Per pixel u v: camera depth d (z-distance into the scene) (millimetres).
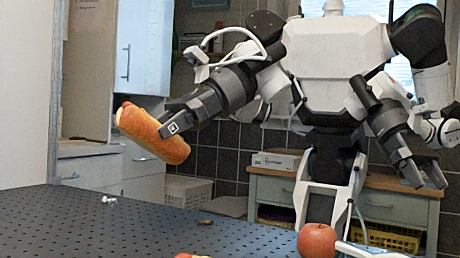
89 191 1051
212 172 2632
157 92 2105
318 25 1069
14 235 684
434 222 1724
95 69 1878
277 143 2428
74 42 1941
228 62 756
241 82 753
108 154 1687
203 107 692
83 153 1545
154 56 2065
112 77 1834
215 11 2622
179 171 2749
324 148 1152
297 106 1127
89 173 1601
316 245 615
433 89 1052
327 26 1055
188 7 2716
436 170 874
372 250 710
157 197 2163
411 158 851
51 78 1111
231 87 741
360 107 970
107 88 1845
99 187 1666
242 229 792
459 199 1994
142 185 2047
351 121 1093
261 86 792
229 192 2575
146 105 2252
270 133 2448
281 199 2041
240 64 756
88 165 1594
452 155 2008
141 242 684
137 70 1959
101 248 649
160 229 762
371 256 601
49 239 674
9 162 1026
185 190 2259
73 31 1942
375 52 1022
